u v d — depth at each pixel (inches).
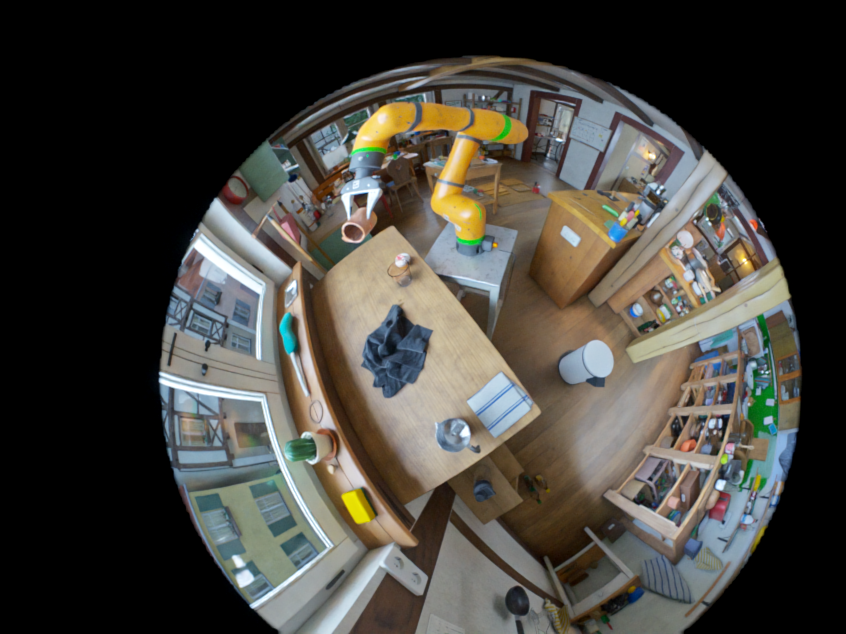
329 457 15.15
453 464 21.33
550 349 59.45
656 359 59.55
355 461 15.77
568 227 34.24
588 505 51.25
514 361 58.76
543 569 40.91
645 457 49.34
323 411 16.14
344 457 15.46
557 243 41.55
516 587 17.64
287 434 12.84
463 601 12.21
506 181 75.30
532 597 21.52
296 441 10.71
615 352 59.63
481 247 27.58
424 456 21.43
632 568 25.57
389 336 20.79
